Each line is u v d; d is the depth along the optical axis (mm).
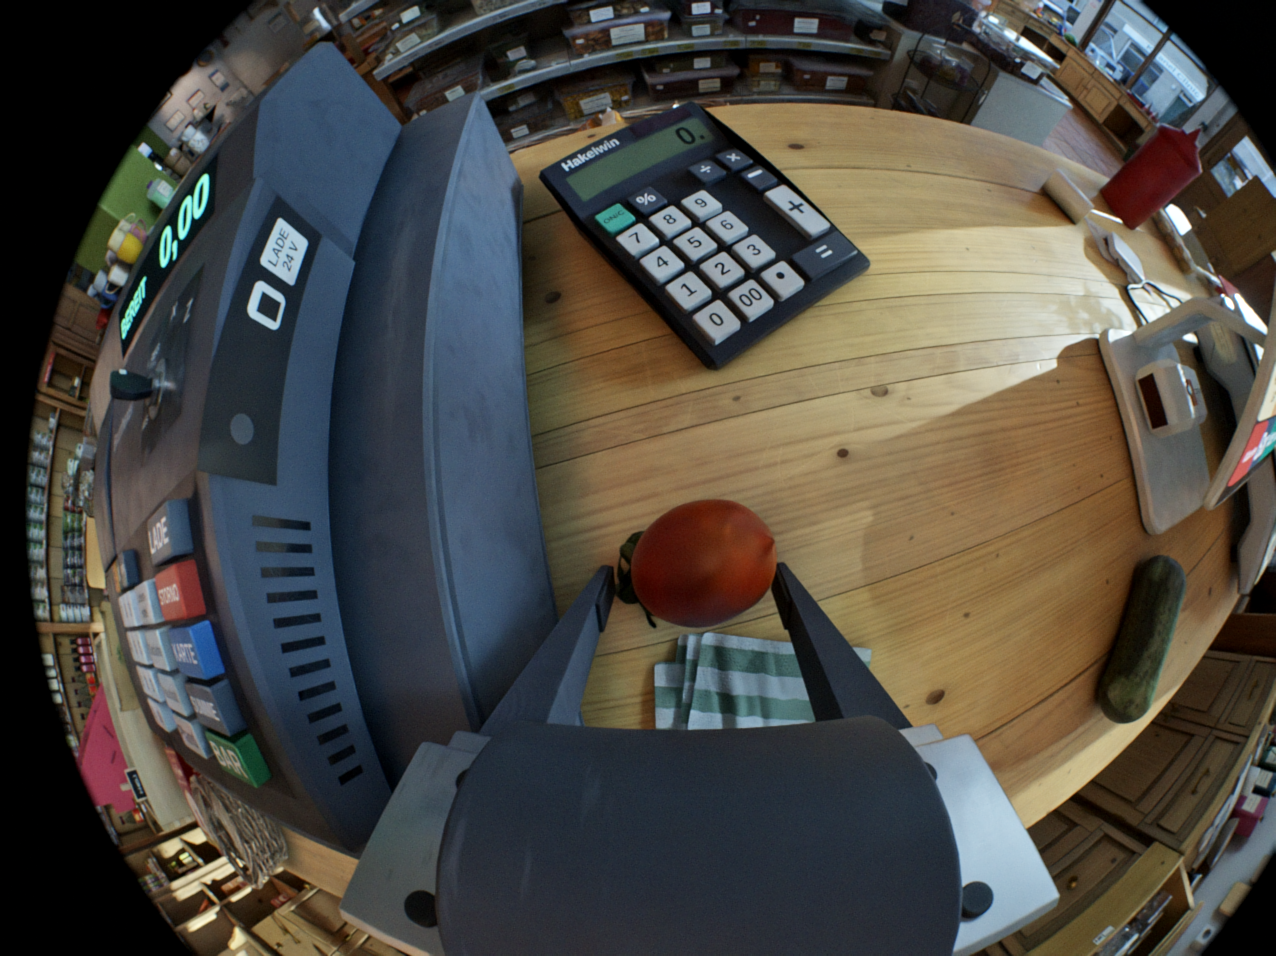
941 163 249
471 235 152
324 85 53
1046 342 229
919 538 216
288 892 507
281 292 77
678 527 160
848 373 227
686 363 228
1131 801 456
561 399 227
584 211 218
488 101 1009
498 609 143
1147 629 170
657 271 211
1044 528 215
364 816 78
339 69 56
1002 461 220
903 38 749
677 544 156
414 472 113
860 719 51
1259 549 143
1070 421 223
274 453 81
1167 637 155
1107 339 214
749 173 217
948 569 214
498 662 132
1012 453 221
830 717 103
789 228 220
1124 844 343
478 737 80
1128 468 218
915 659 209
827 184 243
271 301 73
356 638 107
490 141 166
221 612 58
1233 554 197
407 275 121
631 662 212
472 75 778
